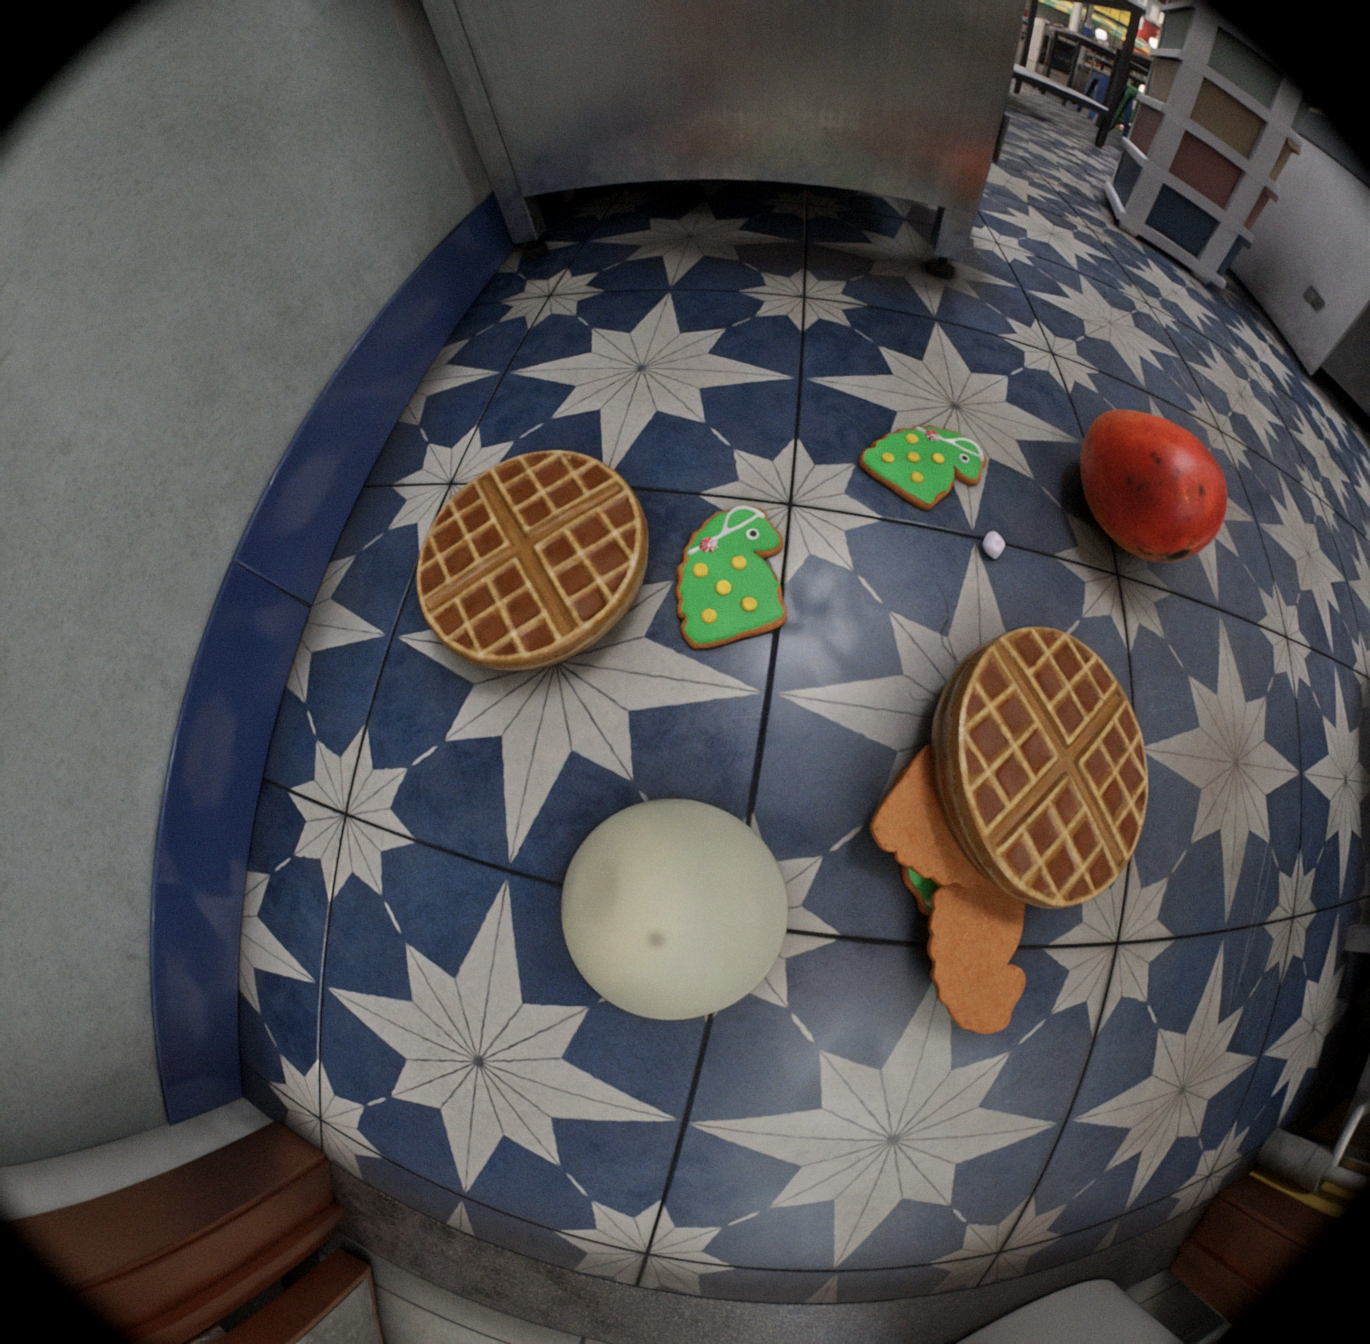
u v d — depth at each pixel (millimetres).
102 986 157
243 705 320
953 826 246
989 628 313
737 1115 243
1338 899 171
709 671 328
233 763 311
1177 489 219
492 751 329
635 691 330
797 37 192
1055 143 712
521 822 314
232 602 296
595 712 329
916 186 326
